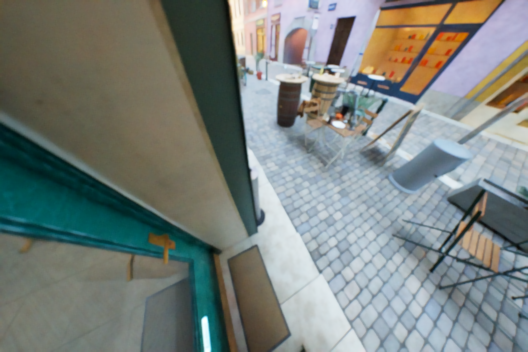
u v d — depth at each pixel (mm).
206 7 206
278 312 1017
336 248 1351
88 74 193
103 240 315
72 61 177
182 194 503
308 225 1535
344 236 1433
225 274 1206
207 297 761
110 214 352
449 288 1071
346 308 1028
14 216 186
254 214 1019
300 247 1371
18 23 137
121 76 214
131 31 186
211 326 677
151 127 295
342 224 1527
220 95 323
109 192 334
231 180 590
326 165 2226
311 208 1691
